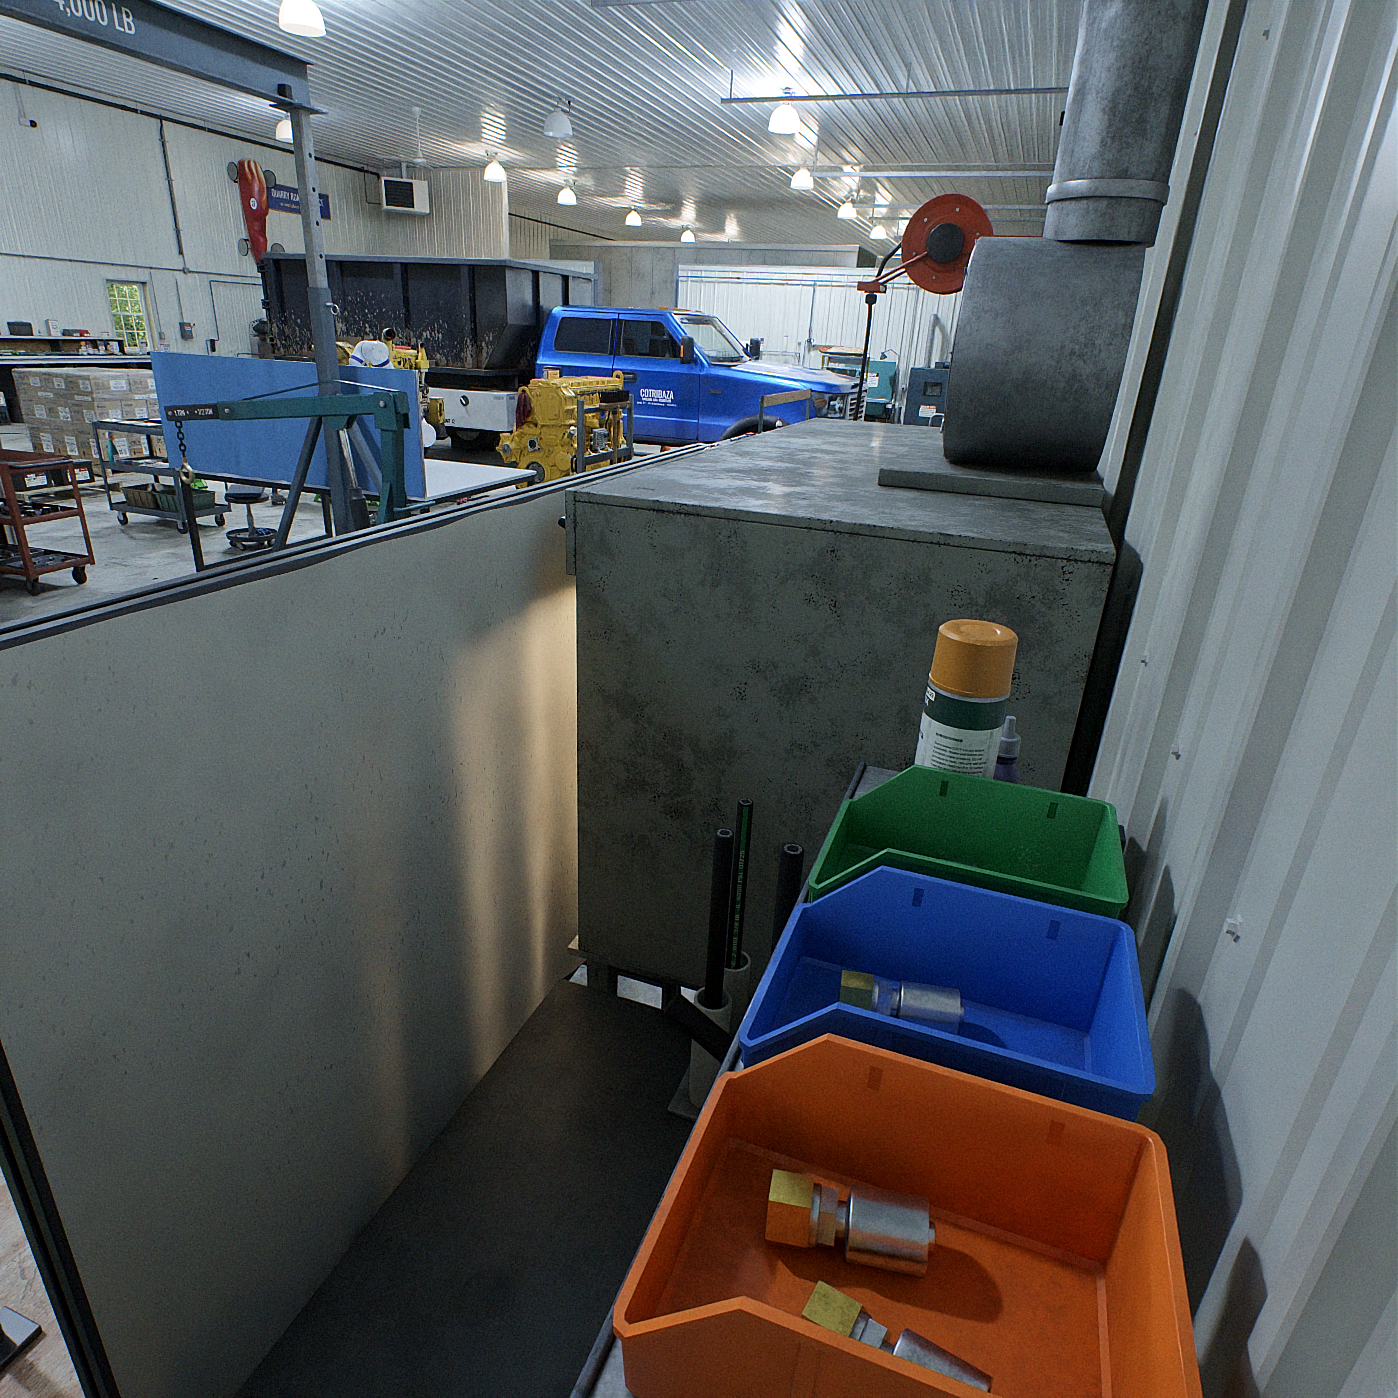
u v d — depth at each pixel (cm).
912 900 57.9
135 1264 78.9
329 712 87.1
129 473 1019.7
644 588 115.5
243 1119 87.8
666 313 1017.8
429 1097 121.2
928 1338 39.0
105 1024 71.3
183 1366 87.6
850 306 1467.3
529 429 816.1
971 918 56.9
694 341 1017.3
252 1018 85.7
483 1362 85.5
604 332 1219.9
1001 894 56.0
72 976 67.7
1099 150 115.0
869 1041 46.2
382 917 102.9
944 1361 35.0
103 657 65.2
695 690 118.2
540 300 1110.3
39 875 63.6
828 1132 45.5
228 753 77.0
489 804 123.0
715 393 1014.7
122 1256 77.2
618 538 114.2
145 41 357.4
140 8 353.3
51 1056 66.9
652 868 131.5
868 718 111.0
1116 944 53.9
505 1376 84.5
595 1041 124.6
